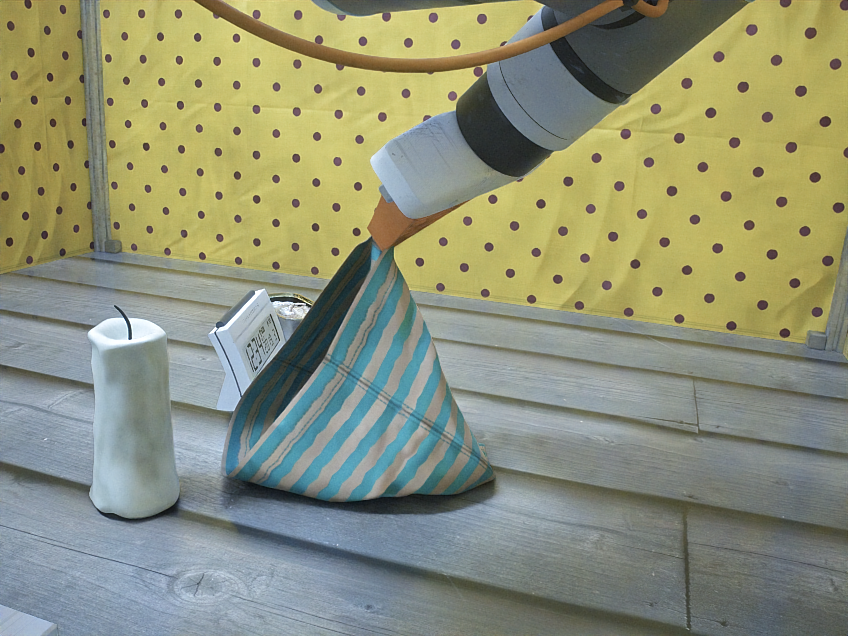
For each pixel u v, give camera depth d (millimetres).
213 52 1005
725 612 380
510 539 437
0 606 333
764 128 824
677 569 416
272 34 200
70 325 775
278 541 421
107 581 375
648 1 288
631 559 423
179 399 606
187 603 364
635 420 620
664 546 438
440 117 386
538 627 363
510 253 952
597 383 701
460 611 371
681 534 452
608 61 330
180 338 756
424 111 938
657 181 875
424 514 459
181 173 1070
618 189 891
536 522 457
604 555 426
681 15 303
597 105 351
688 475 528
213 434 548
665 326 907
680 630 365
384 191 383
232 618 355
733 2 303
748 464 550
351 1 349
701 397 680
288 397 541
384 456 456
